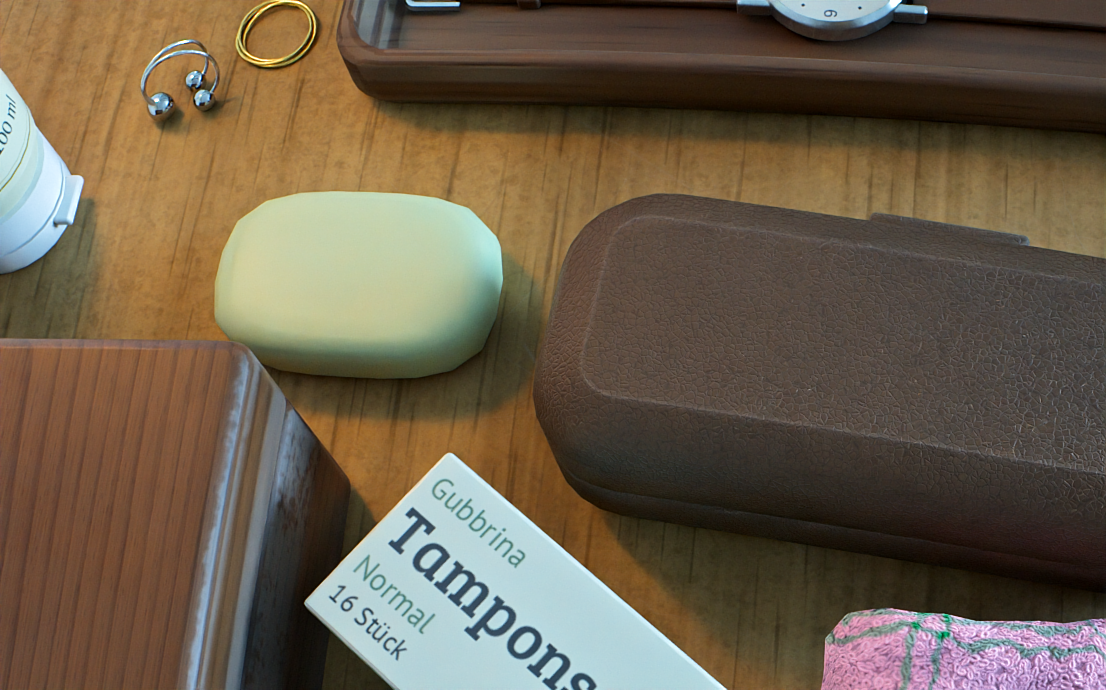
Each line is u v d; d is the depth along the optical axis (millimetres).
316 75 403
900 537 346
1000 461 324
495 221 392
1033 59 397
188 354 302
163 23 408
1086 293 333
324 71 404
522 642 309
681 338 330
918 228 340
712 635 367
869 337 330
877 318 331
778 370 328
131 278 389
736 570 371
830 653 328
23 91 404
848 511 335
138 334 386
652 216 337
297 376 383
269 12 409
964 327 331
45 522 294
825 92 385
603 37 399
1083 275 335
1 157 352
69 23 409
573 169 396
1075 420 326
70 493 295
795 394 327
